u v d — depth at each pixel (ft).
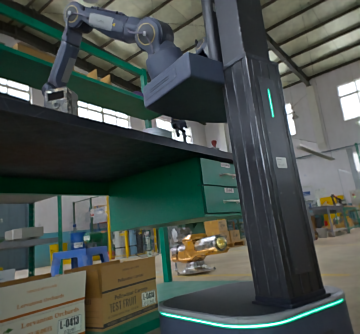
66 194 5.726
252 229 3.120
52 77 4.403
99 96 6.582
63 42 4.270
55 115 3.138
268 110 3.280
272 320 2.595
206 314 2.860
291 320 2.700
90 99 6.673
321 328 2.864
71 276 3.643
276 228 2.925
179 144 4.583
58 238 9.835
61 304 3.542
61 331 3.491
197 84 3.372
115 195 6.247
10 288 3.172
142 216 5.750
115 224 6.165
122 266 4.233
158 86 3.589
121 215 6.088
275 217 2.954
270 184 3.028
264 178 3.030
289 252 2.949
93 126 3.458
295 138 64.098
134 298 4.307
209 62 3.380
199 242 12.263
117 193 6.217
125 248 34.220
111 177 5.993
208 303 3.268
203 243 11.970
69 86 6.062
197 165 5.111
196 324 2.932
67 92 3.690
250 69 3.271
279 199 3.052
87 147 4.019
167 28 3.797
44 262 41.412
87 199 44.134
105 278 3.989
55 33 6.562
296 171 3.328
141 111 7.568
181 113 4.111
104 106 7.076
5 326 3.125
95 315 3.935
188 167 5.218
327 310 2.975
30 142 3.615
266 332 2.577
